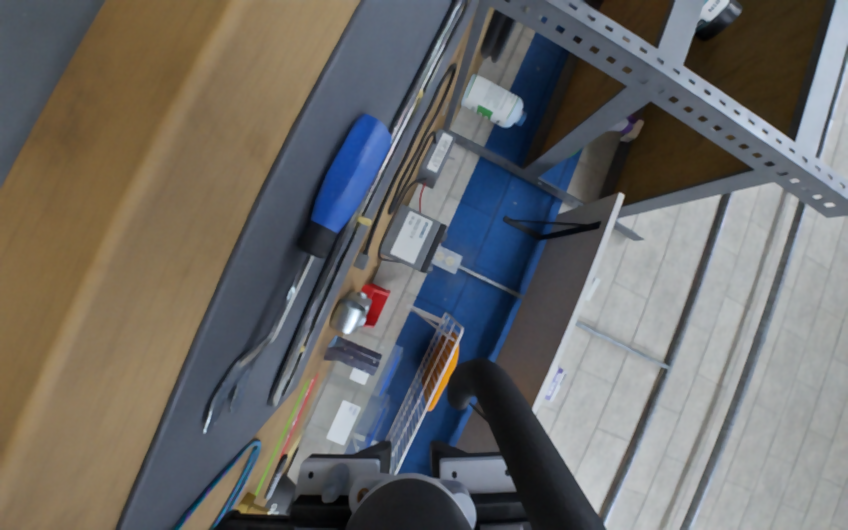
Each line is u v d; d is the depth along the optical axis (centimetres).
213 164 6.3
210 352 9.2
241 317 10.4
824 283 82.1
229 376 10.8
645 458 74.3
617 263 74.0
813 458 80.9
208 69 5.1
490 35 40.3
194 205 6.3
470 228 69.9
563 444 71.8
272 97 7.1
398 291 67.9
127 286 5.4
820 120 32.2
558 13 28.8
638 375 74.3
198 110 5.3
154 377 7.3
